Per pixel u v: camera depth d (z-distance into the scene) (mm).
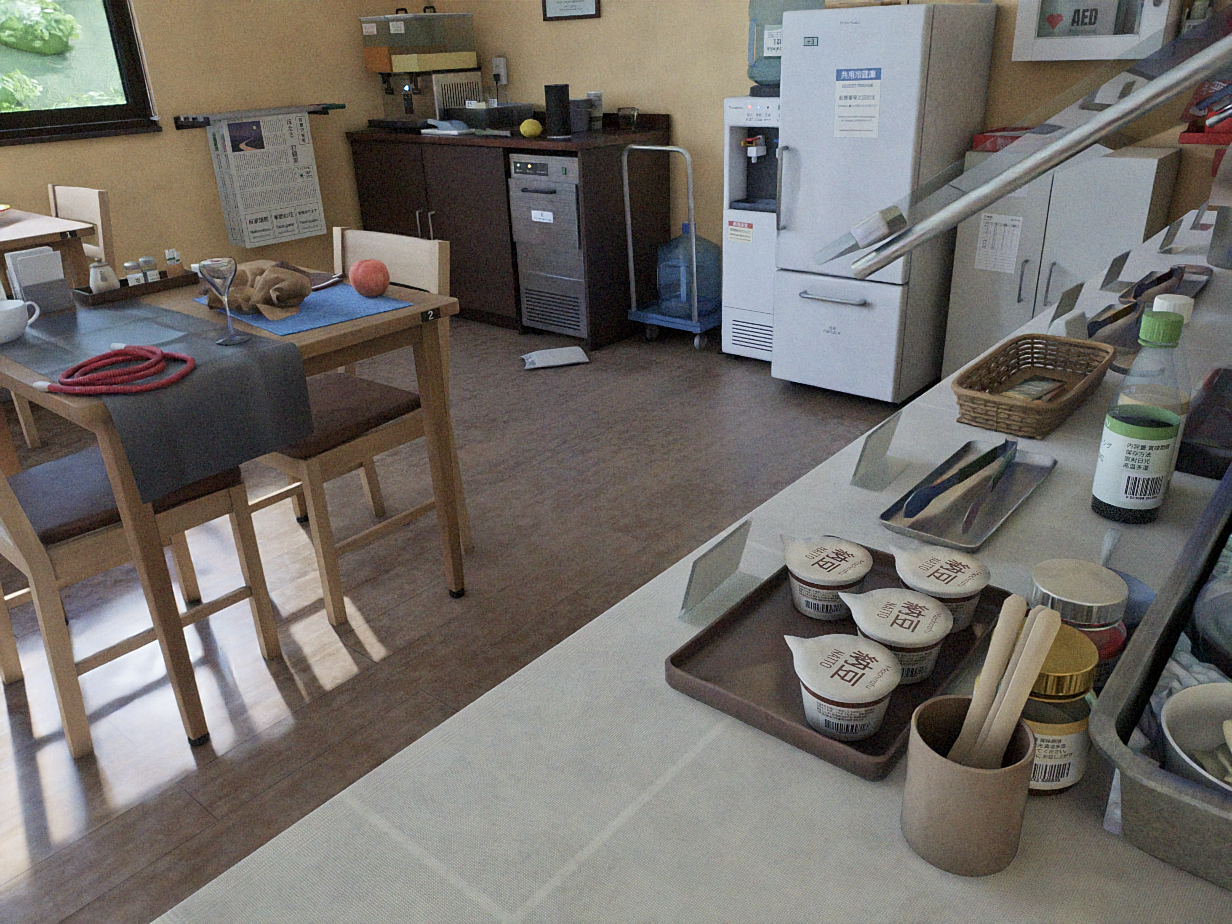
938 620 657
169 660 1712
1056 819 549
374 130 4553
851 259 3100
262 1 4095
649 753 612
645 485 2783
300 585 2332
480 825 561
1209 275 1682
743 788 581
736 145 3537
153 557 1635
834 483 968
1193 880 507
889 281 3042
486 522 2604
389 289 2084
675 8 3855
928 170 2958
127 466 1561
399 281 2288
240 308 1883
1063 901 498
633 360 3871
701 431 3148
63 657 1714
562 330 4080
